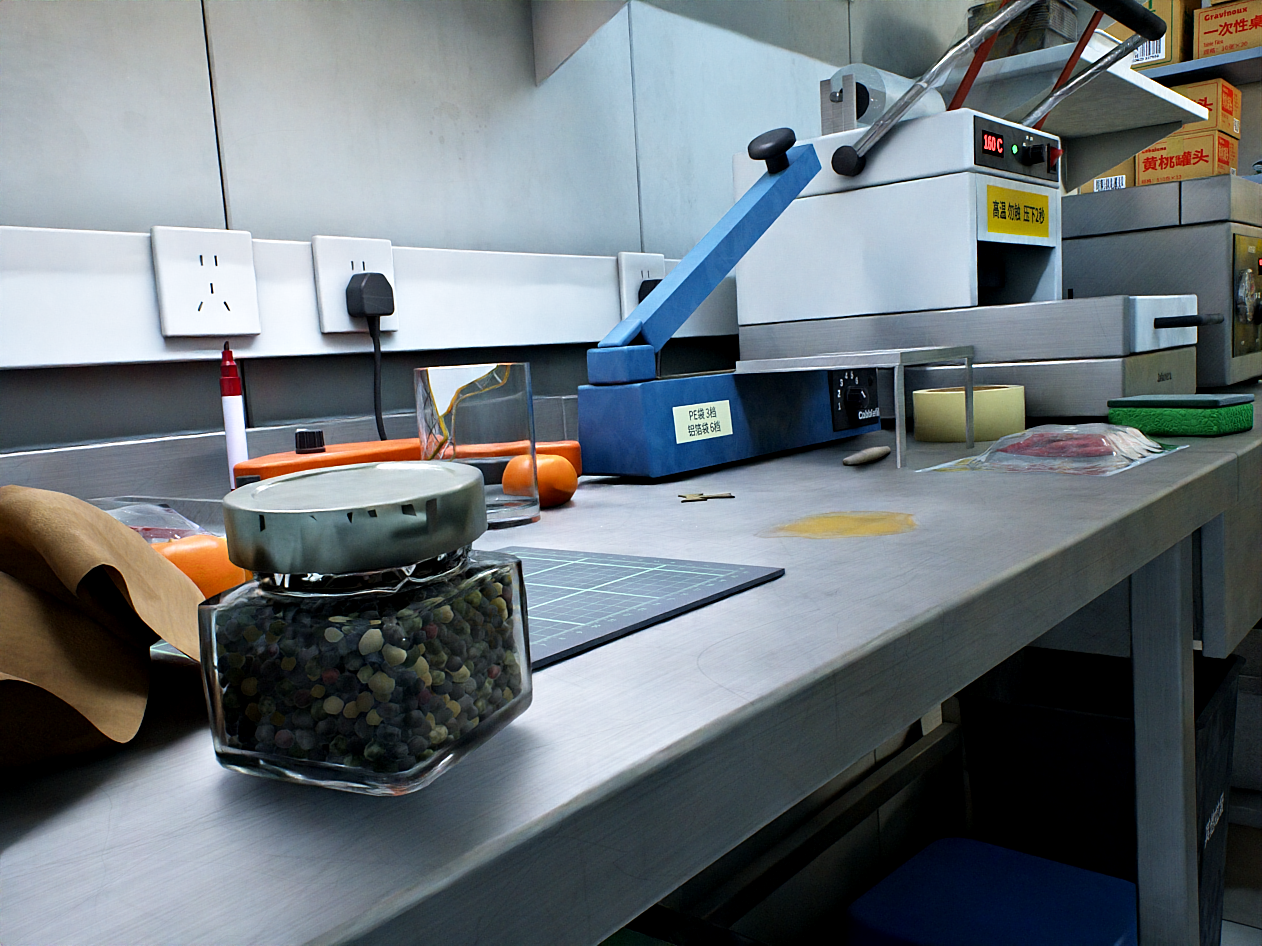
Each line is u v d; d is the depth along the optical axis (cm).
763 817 34.7
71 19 89.3
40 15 87.5
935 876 141.7
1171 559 92.7
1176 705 93.9
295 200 105.2
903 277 125.6
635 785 29.6
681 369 153.7
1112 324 113.0
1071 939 126.0
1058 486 76.2
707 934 123.8
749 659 39.1
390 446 87.5
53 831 28.3
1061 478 80.0
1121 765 148.9
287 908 23.4
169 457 93.2
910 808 214.1
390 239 113.8
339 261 102.9
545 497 79.8
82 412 90.3
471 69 122.2
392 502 28.3
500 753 31.4
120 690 35.0
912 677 43.0
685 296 97.8
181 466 94.1
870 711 40.3
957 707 212.4
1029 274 144.6
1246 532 102.1
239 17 100.5
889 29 200.4
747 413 101.9
